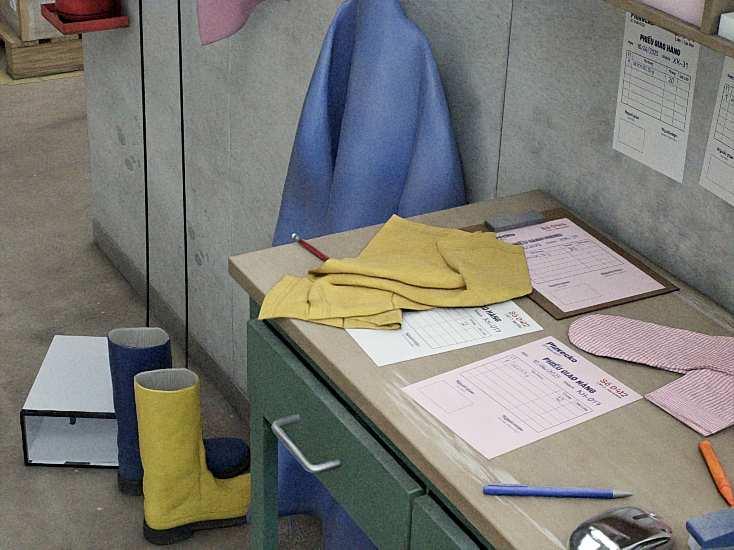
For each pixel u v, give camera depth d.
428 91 2.000
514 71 1.915
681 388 1.453
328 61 2.125
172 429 2.619
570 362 1.505
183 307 3.358
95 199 3.823
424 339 1.537
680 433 1.393
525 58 1.886
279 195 2.711
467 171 2.078
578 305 1.613
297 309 1.583
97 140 3.693
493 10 1.929
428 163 2.009
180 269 3.319
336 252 1.719
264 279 1.650
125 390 2.752
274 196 2.734
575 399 1.440
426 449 1.353
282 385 1.639
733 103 1.548
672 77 1.630
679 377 1.488
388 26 2.010
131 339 2.791
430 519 1.371
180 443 2.646
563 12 1.790
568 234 1.779
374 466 1.460
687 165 1.640
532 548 1.225
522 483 1.309
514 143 1.952
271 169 2.719
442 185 2.013
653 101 1.669
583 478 1.320
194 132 3.047
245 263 1.684
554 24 1.812
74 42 5.072
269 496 1.876
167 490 2.689
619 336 1.545
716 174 1.597
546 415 1.411
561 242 1.758
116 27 3.251
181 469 2.675
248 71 2.719
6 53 5.038
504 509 1.273
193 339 3.330
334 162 2.290
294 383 1.606
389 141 2.067
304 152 2.172
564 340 1.548
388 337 1.538
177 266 3.334
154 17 3.118
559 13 1.798
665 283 1.671
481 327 1.565
